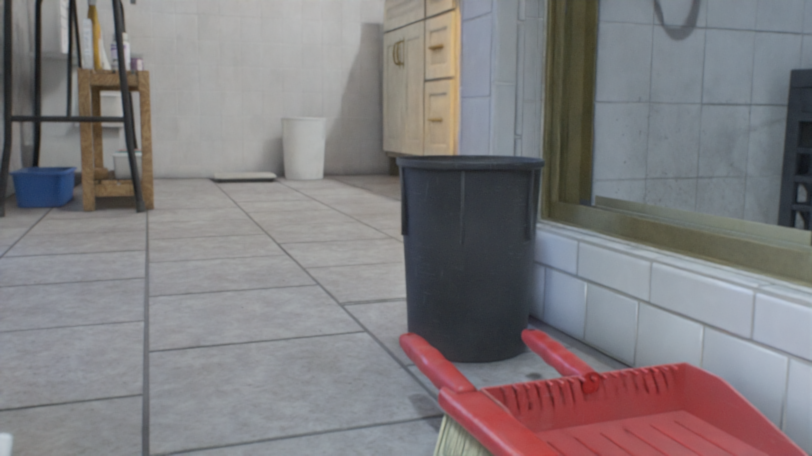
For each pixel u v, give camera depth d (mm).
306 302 1205
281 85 3812
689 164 1237
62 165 3111
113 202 2616
